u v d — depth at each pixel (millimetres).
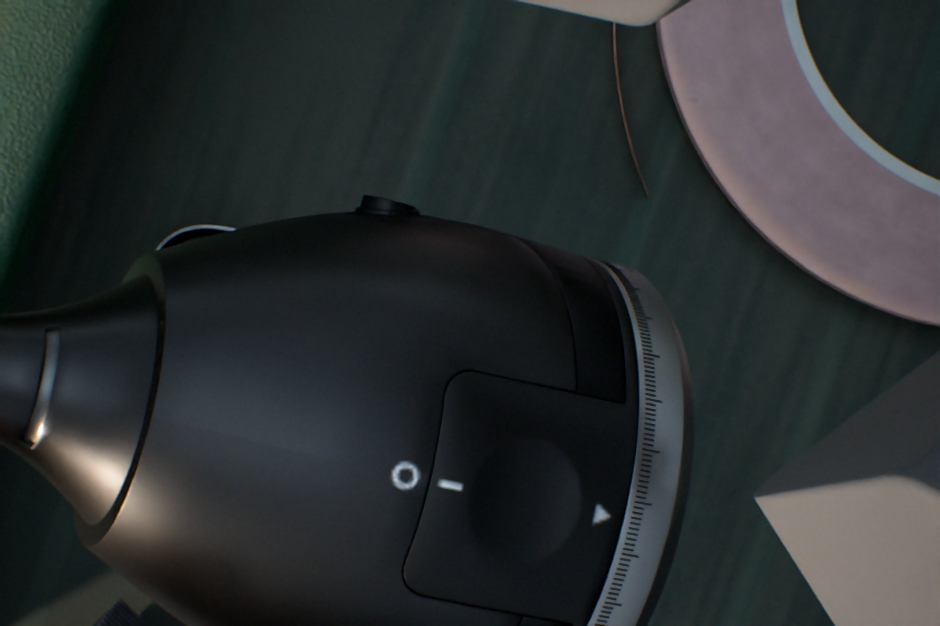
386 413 220
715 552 413
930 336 412
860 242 405
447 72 408
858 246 405
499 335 226
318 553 222
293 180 409
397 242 231
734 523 413
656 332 235
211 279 226
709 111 403
